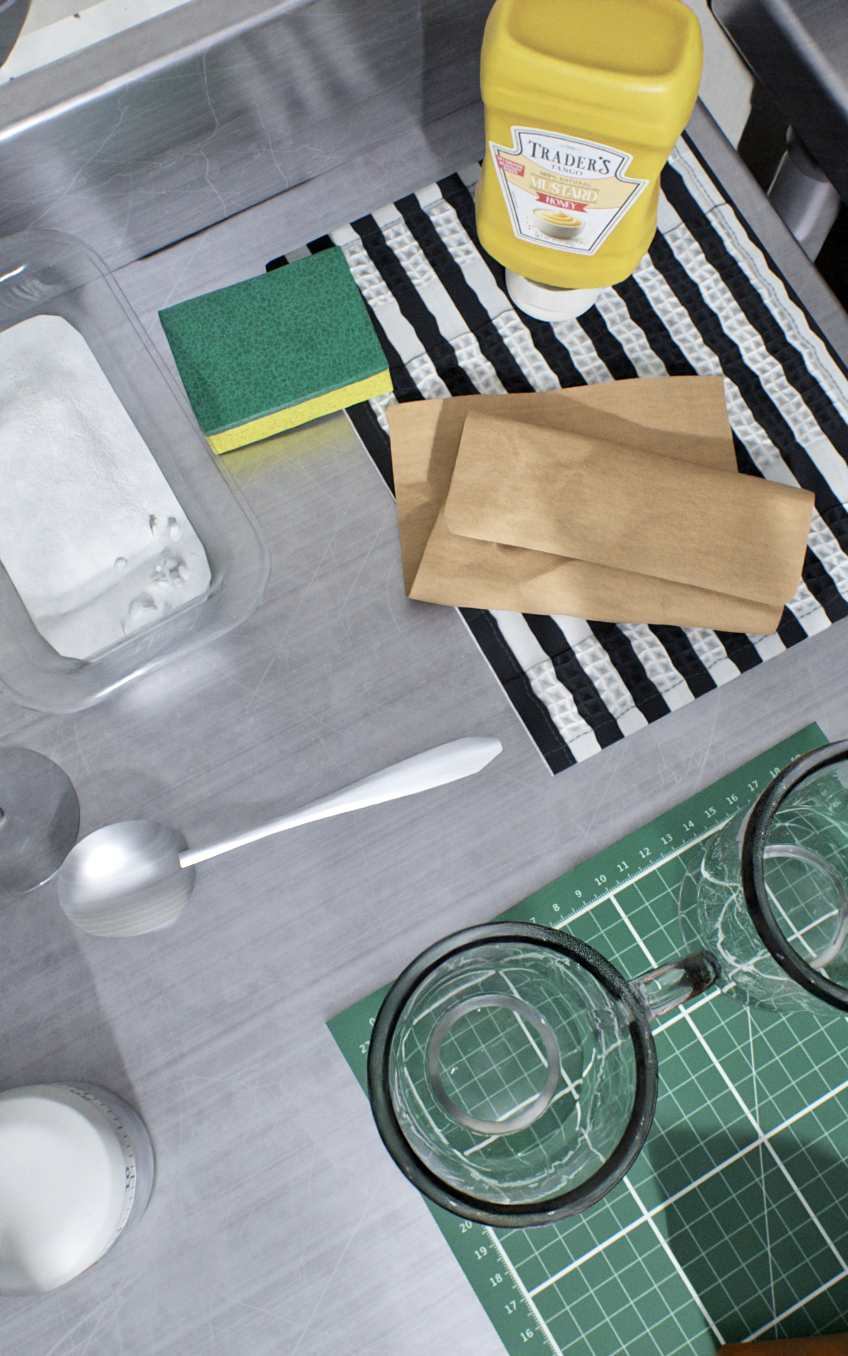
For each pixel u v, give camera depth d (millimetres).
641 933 500
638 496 520
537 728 520
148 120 503
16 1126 426
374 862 509
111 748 520
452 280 570
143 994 496
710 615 519
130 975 498
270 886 507
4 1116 428
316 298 539
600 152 456
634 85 425
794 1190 478
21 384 508
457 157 589
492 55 433
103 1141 429
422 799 516
